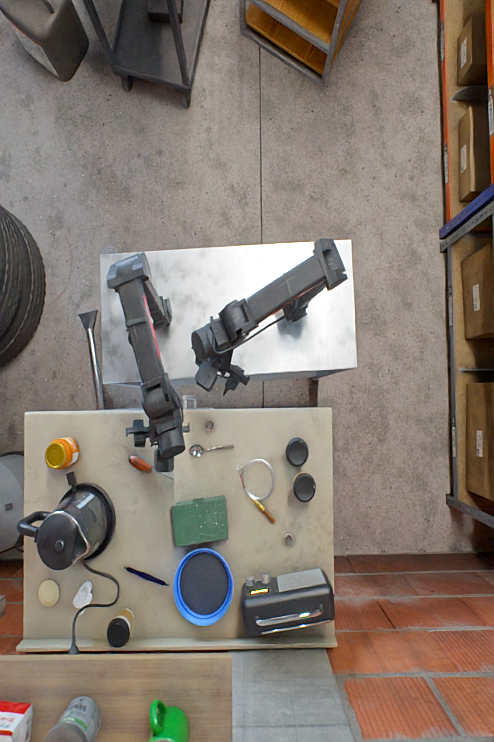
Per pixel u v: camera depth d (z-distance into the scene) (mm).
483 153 2110
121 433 1421
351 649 1418
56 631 1399
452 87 2243
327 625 1404
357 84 2369
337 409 2311
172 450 1107
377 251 2339
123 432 1421
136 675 931
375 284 2333
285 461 1420
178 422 1120
